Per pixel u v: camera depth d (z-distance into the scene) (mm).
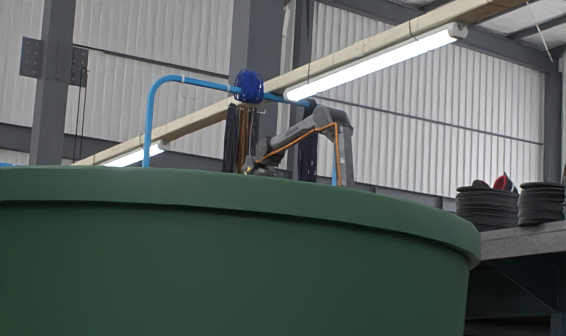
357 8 25990
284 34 10622
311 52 25111
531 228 2353
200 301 632
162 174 632
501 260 2521
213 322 632
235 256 638
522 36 27806
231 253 638
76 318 634
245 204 635
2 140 21603
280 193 641
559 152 28335
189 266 633
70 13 16026
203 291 633
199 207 635
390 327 681
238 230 640
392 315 683
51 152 15633
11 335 645
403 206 683
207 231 637
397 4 26494
